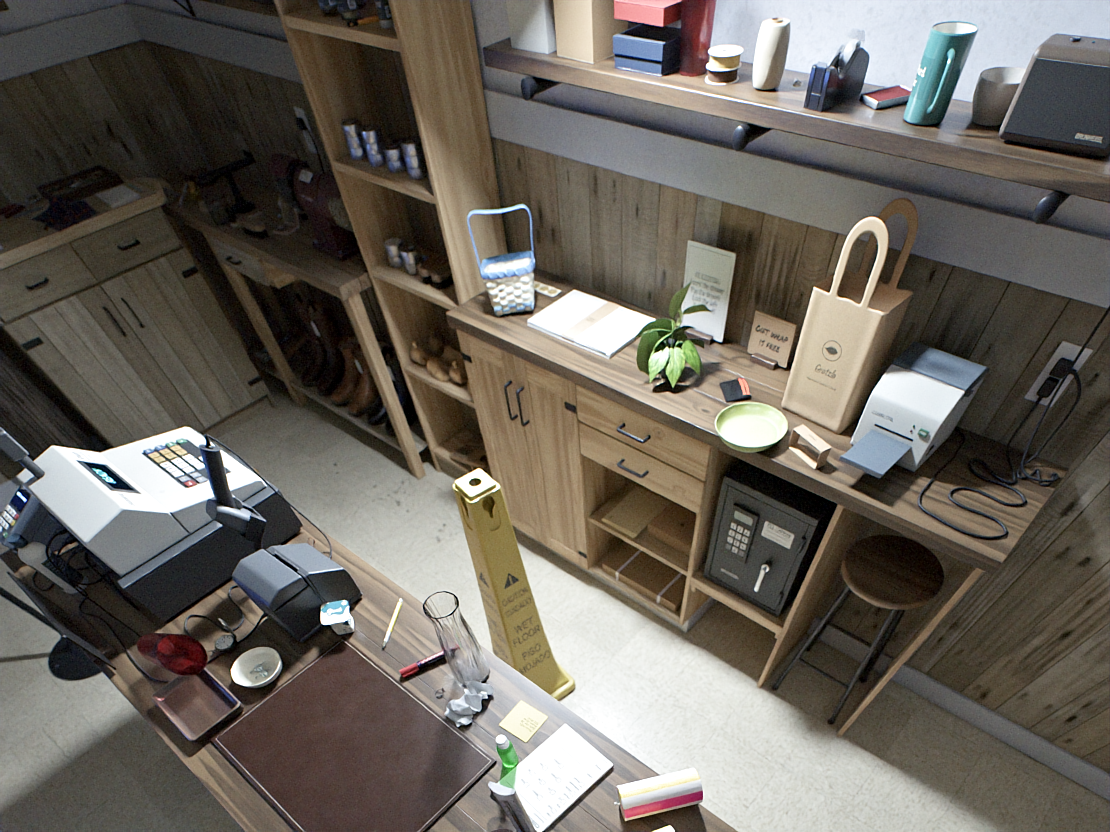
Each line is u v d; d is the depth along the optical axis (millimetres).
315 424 2998
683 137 1277
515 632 1715
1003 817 1817
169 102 2414
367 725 992
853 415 1337
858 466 1205
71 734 2132
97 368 2426
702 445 1432
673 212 1421
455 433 2697
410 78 1360
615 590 2349
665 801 843
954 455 1286
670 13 1039
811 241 1272
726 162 1256
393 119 1736
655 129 1307
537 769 932
